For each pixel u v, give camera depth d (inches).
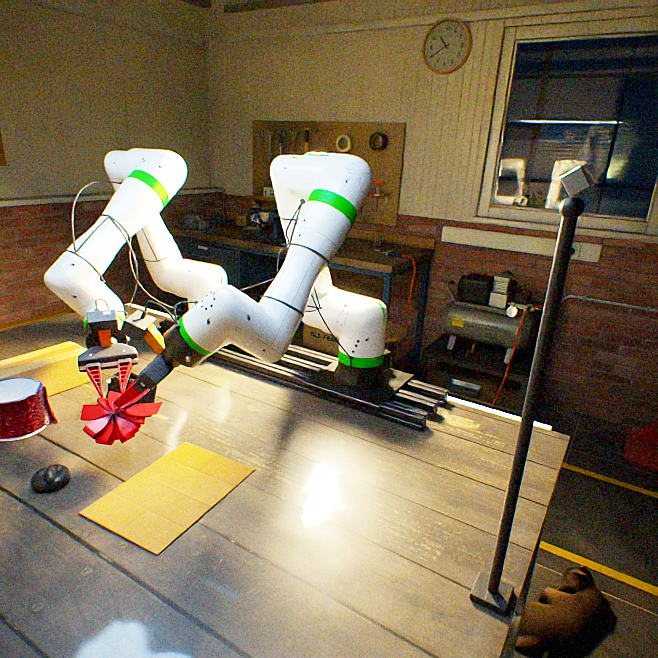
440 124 125.90
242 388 59.91
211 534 37.45
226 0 149.11
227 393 58.55
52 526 37.52
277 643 29.51
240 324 40.44
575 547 82.47
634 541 84.37
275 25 142.79
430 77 124.13
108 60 132.32
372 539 37.68
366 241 142.77
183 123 157.13
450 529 39.04
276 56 145.29
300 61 141.67
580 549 82.09
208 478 43.42
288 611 31.56
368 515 40.13
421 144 129.80
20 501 39.91
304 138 146.16
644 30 100.94
